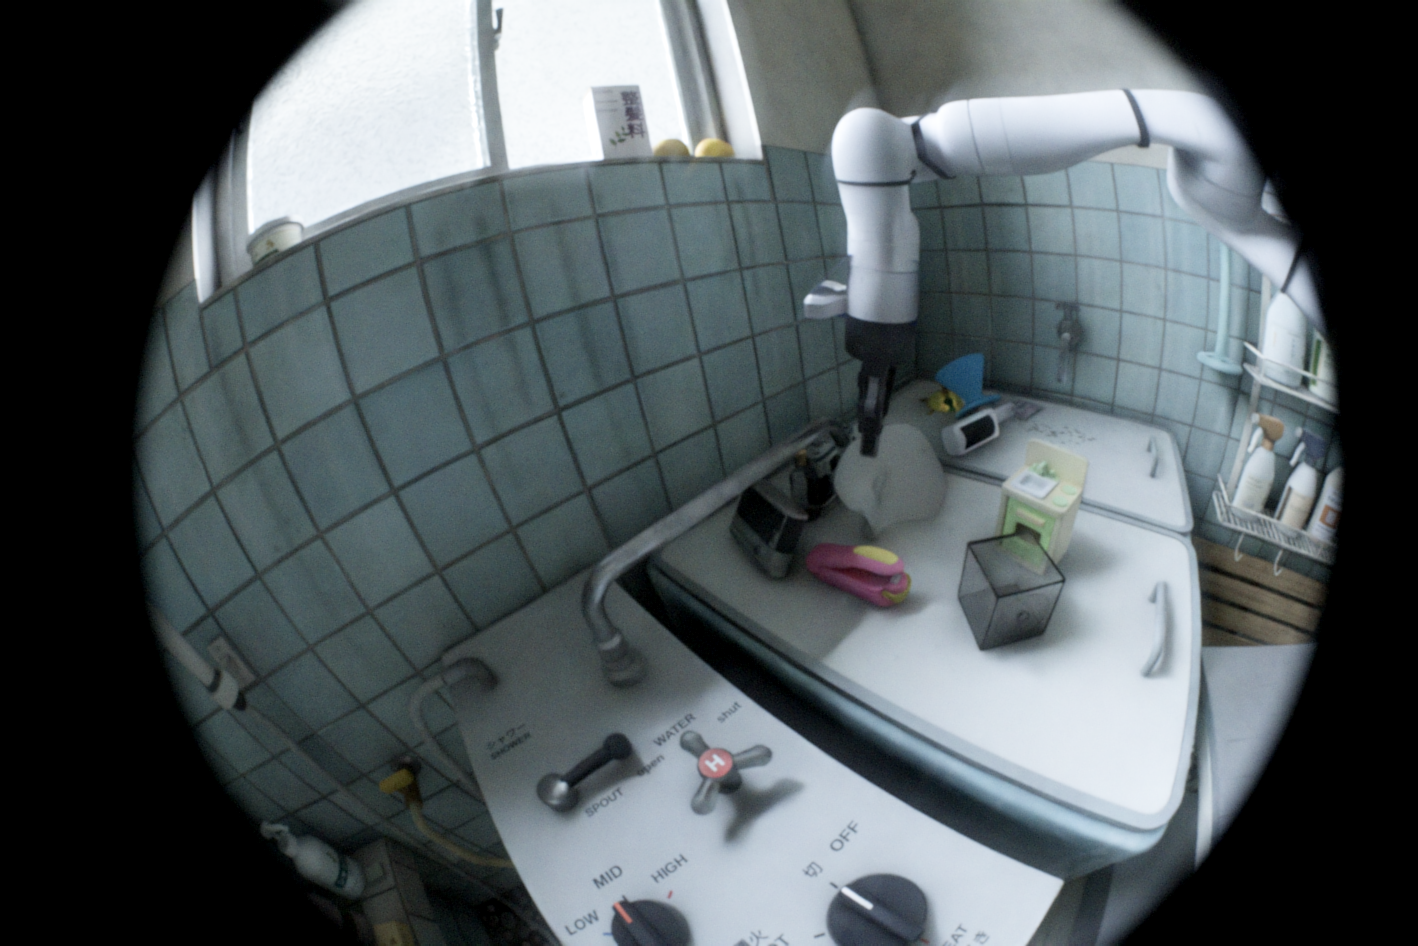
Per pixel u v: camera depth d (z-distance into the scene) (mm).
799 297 683
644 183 446
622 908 137
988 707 276
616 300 474
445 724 413
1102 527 412
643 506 574
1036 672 287
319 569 286
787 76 531
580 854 187
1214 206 107
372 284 277
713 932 137
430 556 387
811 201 648
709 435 624
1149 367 563
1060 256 625
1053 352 739
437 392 358
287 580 256
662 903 149
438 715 405
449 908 368
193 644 140
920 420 805
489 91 325
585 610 297
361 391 298
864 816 194
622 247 457
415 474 358
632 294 488
